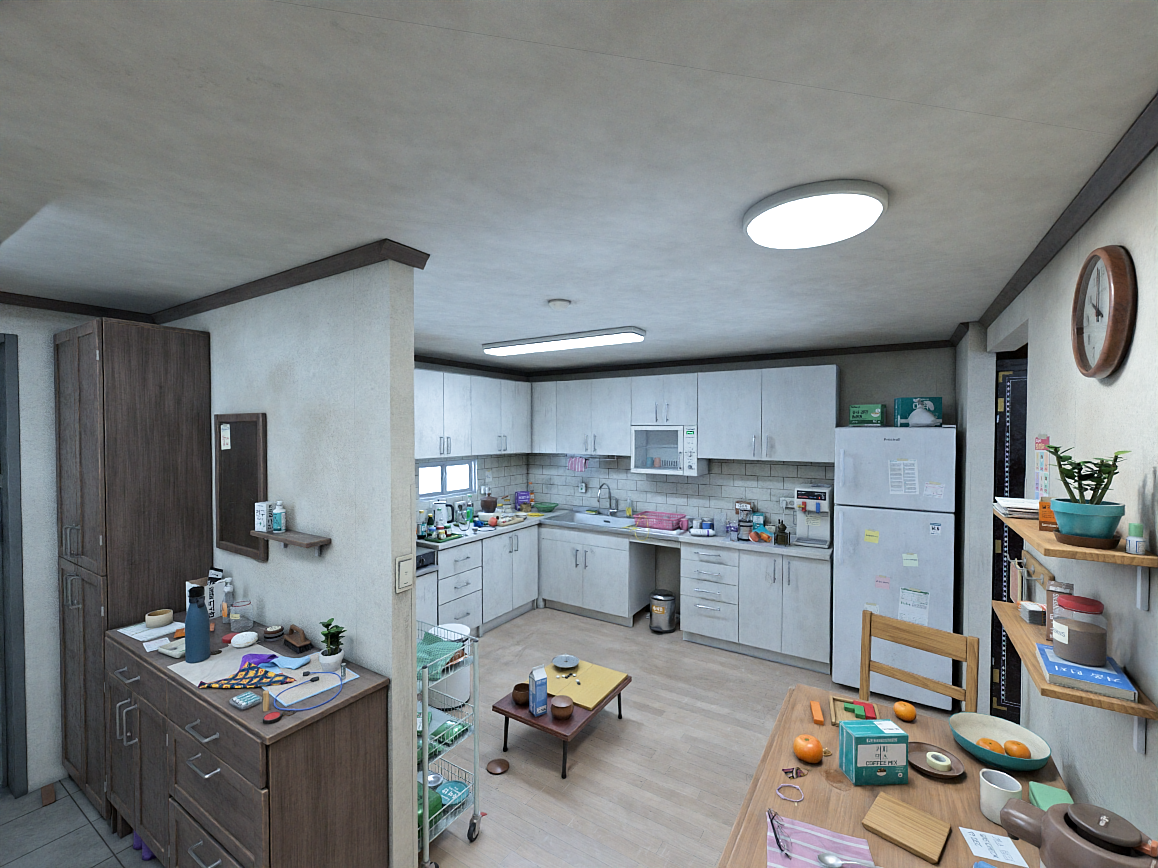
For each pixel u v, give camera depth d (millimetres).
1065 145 1074
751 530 3743
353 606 1794
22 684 2308
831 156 1117
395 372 1680
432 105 941
